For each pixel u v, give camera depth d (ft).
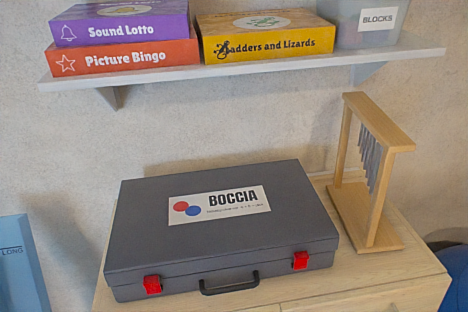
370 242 2.715
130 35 2.063
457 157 4.043
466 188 4.368
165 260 2.322
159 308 2.427
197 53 2.174
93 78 2.054
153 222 2.629
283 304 2.433
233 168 3.188
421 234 4.722
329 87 3.251
